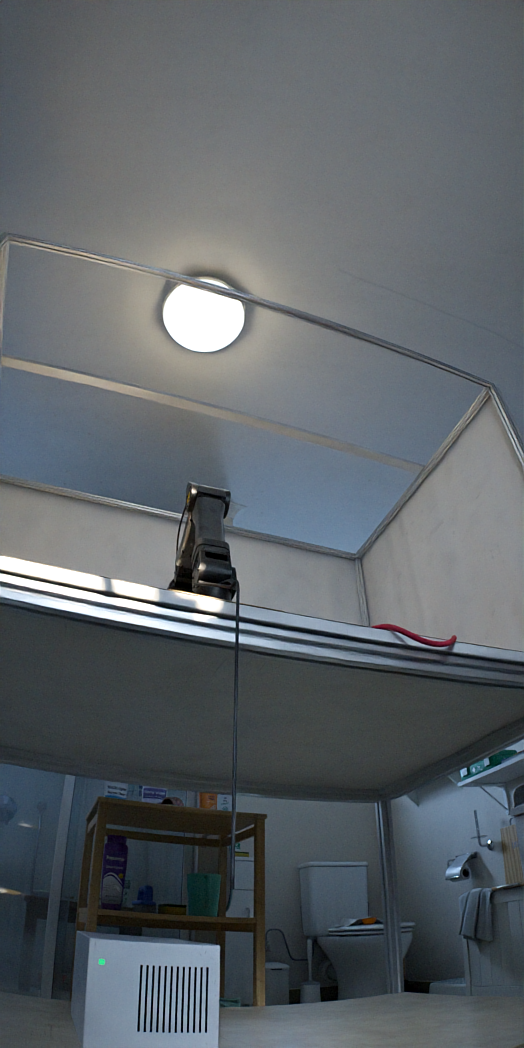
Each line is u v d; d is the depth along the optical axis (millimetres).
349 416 2446
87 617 744
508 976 1577
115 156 1579
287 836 2960
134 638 868
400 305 2008
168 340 2152
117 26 1246
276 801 3072
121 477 2760
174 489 2827
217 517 1112
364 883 2746
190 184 1664
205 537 1040
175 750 1330
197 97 1436
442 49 1275
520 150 1501
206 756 1364
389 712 1119
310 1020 958
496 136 1476
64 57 1309
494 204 1664
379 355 2191
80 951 862
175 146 1561
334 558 2296
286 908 2695
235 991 2125
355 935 2207
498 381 2261
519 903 1681
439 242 1797
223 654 906
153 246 1839
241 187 1673
